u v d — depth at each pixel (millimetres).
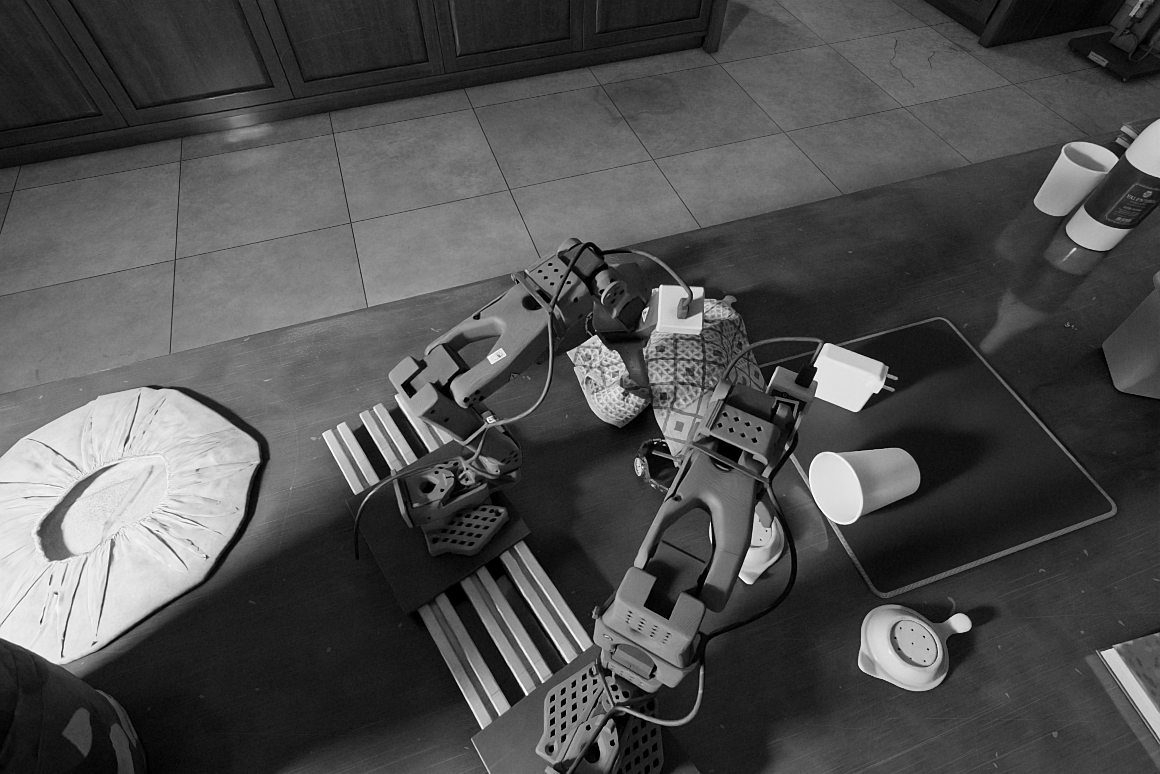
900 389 776
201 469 693
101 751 453
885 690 576
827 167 2372
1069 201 951
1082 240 930
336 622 611
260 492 694
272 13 2211
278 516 677
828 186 2303
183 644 598
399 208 2223
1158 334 715
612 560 648
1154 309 729
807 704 569
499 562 647
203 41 2208
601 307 513
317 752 545
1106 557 651
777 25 3062
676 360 682
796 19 3101
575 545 658
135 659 590
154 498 689
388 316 851
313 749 547
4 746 399
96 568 626
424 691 574
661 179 2326
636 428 744
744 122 2554
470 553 609
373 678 581
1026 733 555
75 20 2043
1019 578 638
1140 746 549
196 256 2073
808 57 2874
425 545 620
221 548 647
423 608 590
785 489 697
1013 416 752
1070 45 2896
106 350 1833
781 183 2313
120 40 2126
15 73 2102
